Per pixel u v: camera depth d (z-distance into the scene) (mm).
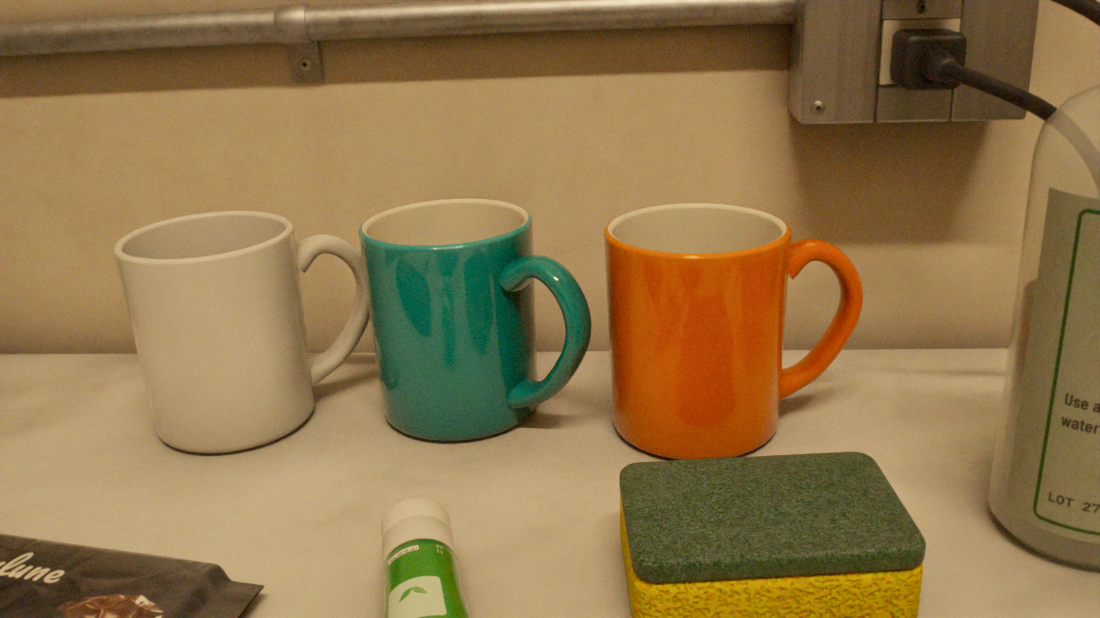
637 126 511
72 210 556
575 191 527
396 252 420
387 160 529
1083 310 314
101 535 393
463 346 433
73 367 555
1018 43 438
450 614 307
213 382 436
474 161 526
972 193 509
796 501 337
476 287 425
